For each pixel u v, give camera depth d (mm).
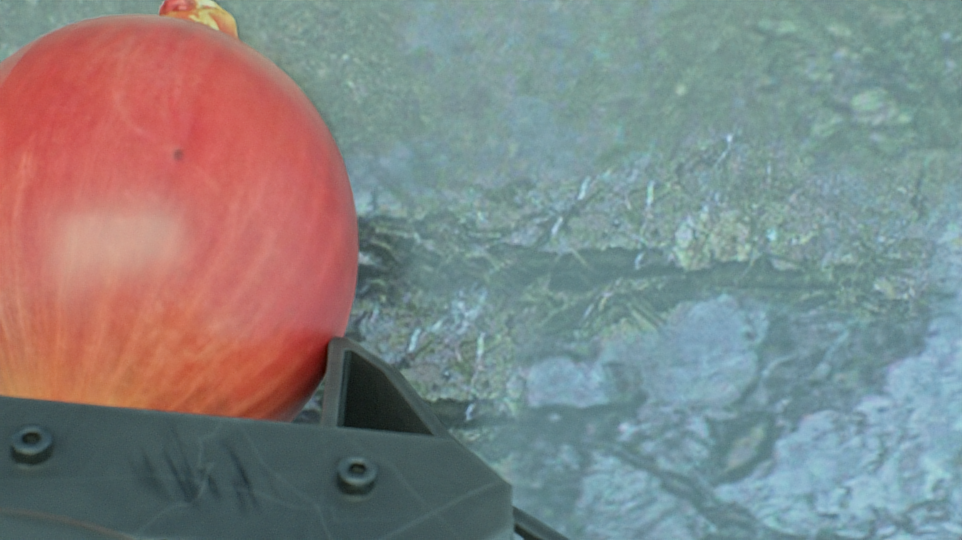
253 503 227
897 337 367
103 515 223
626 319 362
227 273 284
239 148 289
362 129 353
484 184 356
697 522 368
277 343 292
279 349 292
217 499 227
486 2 352
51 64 293
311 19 349
